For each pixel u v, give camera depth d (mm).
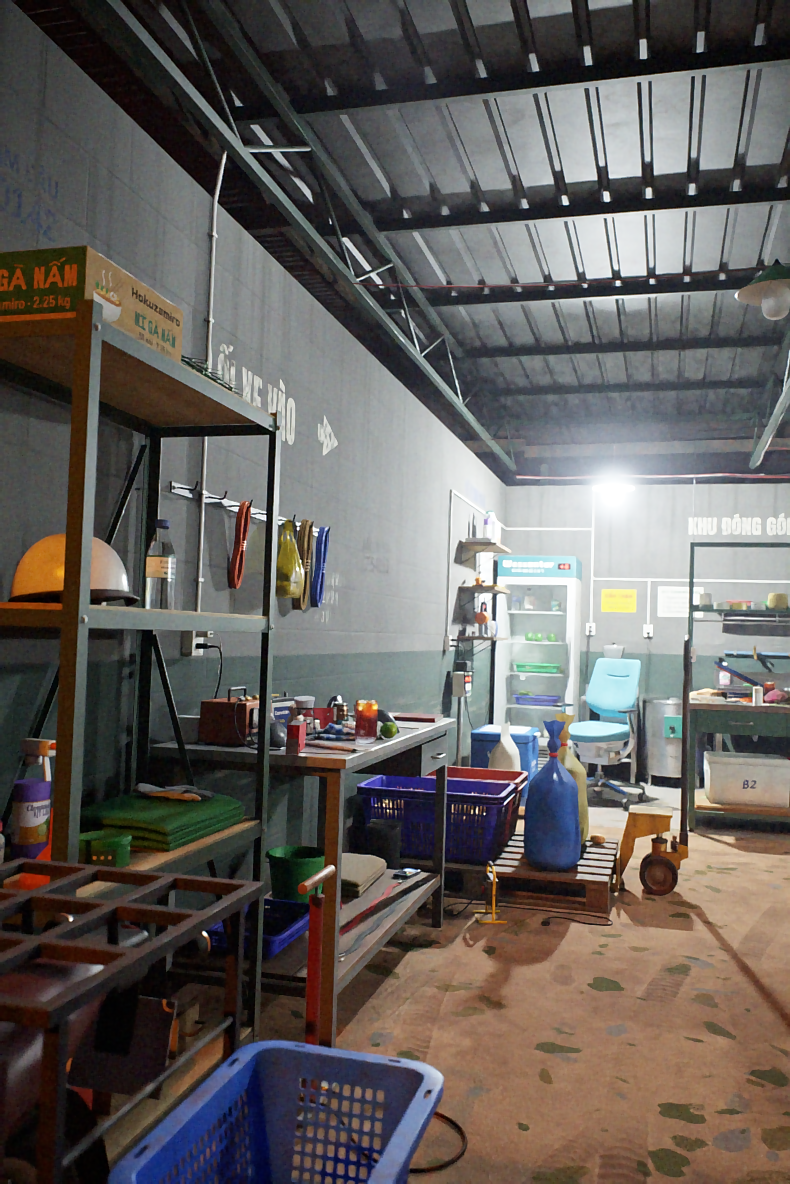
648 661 8867
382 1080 1387
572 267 5404
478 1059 2840
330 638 4499
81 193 2545
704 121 3851
